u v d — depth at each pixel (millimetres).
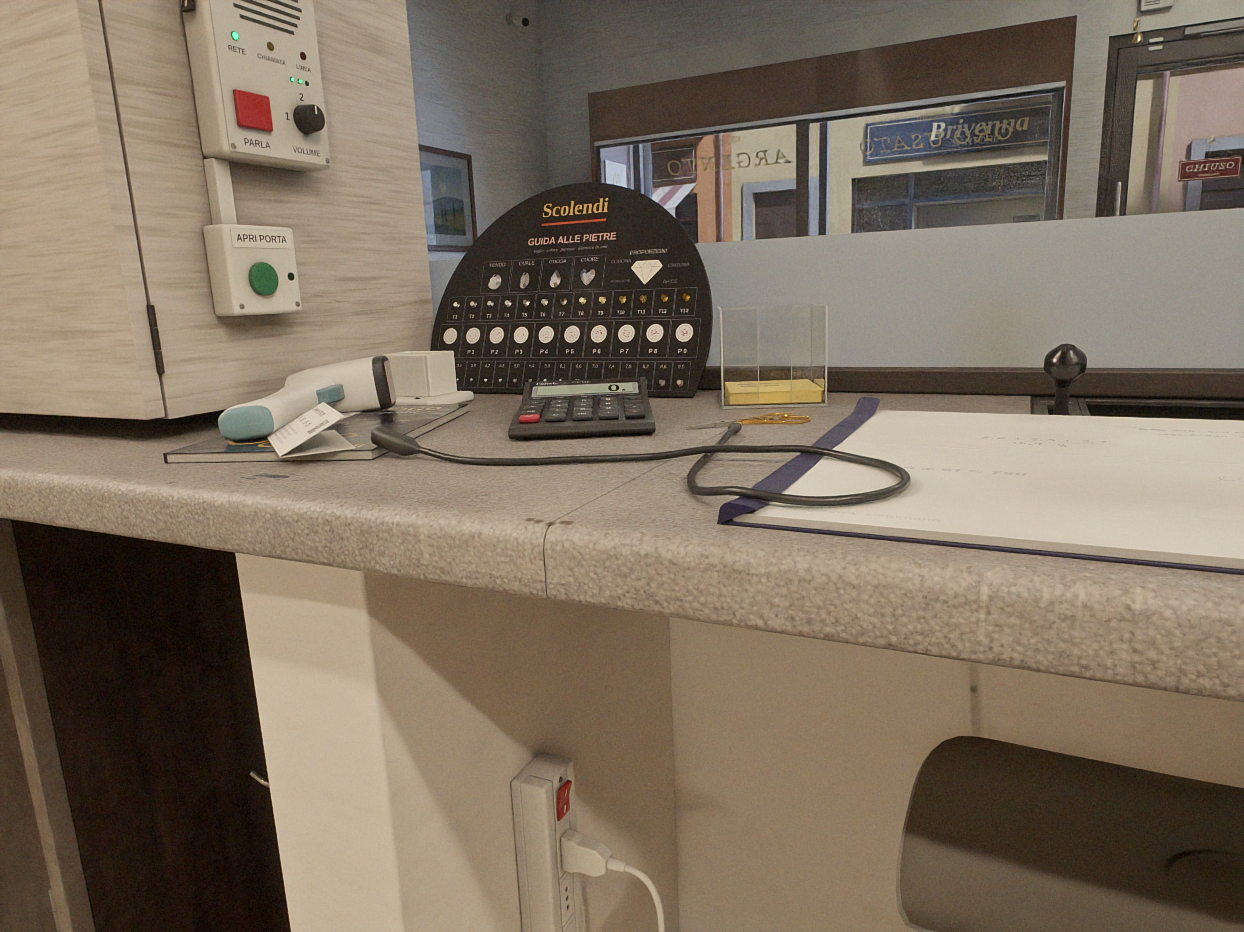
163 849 894
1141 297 735
